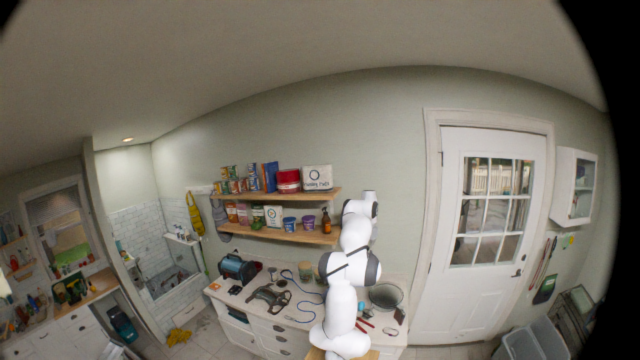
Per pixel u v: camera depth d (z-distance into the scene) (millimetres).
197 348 1589
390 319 933
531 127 485
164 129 1874
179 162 2079
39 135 458
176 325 1830
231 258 1593
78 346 706
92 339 918
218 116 1626
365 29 557
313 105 1229
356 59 869
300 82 1219
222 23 465
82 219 1508
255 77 1053
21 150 376
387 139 1074
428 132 924
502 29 202
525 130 528
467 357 829
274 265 1748
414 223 1114
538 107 397
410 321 1254
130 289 1375
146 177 2362
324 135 1255
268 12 450
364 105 1080
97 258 1618
